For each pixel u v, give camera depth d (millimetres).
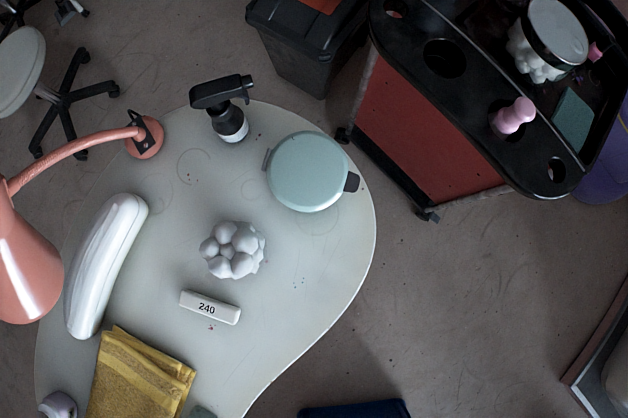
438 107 408
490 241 1255
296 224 557
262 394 1189
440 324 1222
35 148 1198
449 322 1223
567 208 1271
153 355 506
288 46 948
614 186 1100
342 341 1214
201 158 567
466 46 403
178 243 552
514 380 1194
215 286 546
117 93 1270
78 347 528
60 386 517
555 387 1187
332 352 1210
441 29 405
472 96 395
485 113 393
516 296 1233
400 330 1219
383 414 1087
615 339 1100
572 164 389
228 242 474
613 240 1258
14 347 1175
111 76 1313
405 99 708
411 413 1183
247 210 559
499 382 1194
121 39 1332
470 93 396
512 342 1213
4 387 1144
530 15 345
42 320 532
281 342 538
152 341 534
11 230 297
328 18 825
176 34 1332
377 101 823
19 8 1231
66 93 1173
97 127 1288
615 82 443
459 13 408
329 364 1205
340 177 444
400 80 662
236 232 475
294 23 854
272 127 573
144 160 566
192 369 528
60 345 527
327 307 545
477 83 397
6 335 1180
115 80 1310
